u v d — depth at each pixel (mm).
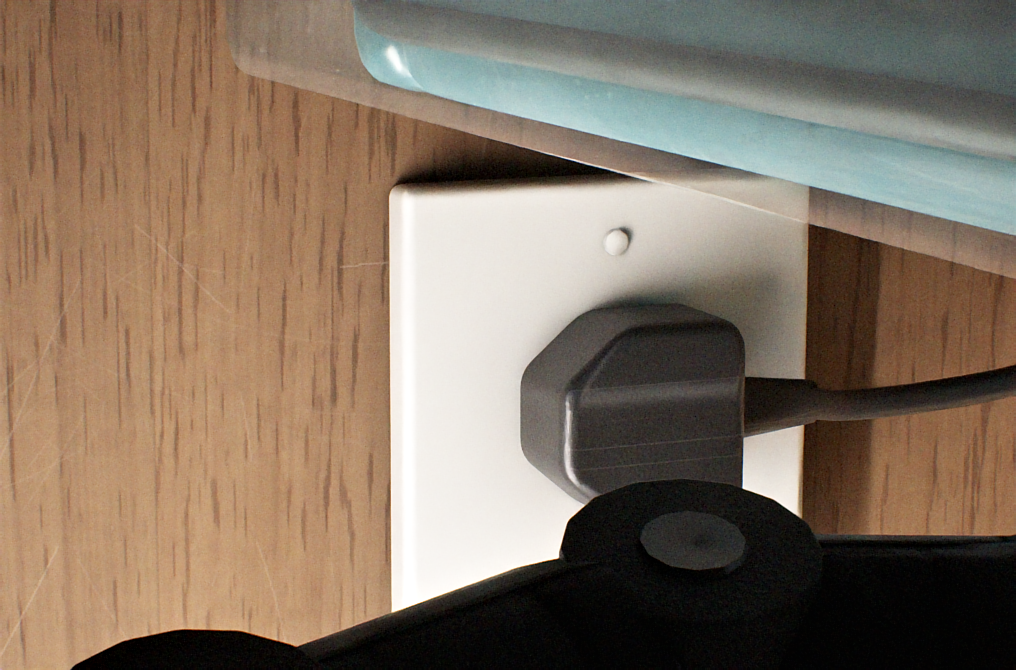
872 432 549
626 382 486
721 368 493
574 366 488
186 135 483
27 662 487
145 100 479
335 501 505
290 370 498
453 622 152
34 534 484
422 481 501
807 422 513
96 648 492
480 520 507
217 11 481
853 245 540
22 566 484
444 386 499
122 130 478
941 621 158
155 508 492
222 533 498
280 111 489
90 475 486
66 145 474
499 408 504
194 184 485
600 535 161
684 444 493
